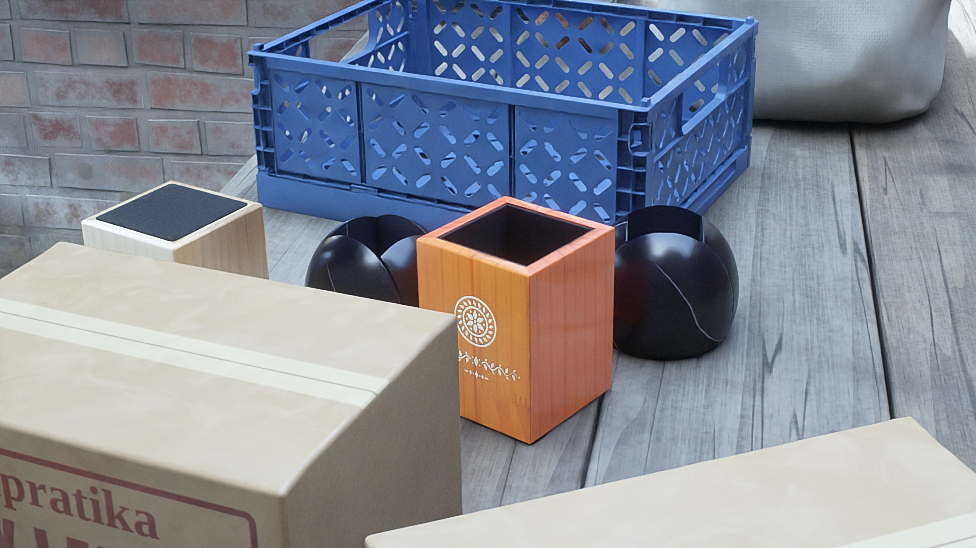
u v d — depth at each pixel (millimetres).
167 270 735
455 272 809
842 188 1168
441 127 1290
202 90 2763
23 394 622
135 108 2807
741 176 1195
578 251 806
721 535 522
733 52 1126
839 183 1178
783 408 854
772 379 886
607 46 1545
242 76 2738
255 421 599
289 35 1140
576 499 544
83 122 2841
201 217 872
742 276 1020
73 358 651
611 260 836
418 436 666
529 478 791
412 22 1302
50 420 601
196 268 737
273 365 643
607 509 538
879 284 1007
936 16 1309
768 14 1239
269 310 692
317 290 712
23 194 2938
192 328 676
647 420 844
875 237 1080
